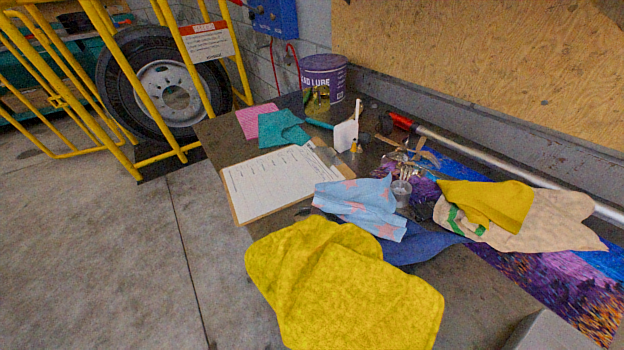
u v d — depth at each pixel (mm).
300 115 838
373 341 314
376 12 738
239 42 2029
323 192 536
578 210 420
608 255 390
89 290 1319
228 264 1382
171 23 1528
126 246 1524
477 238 420
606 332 313
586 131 461
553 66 460
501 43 512
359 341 310
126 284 1331
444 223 442
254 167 624
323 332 298
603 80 415
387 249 395
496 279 374
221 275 1334
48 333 1167
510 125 561
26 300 1300
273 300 419
